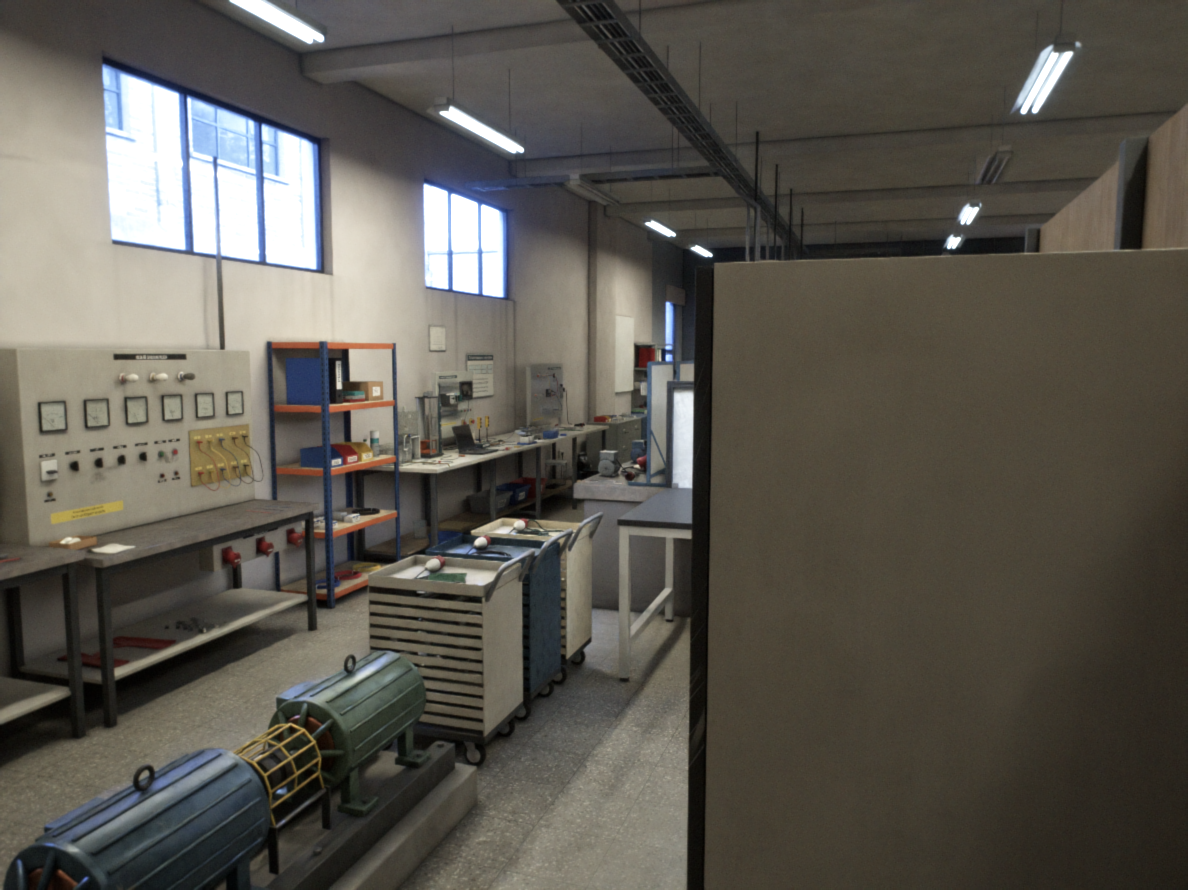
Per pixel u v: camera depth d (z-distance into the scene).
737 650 0.830
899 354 0.759
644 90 5.411
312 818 3.000
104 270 4.701
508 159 9.516
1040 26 5.637
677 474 5.650
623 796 3.455
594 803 3.401
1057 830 0.756
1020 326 0.727
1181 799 0.723
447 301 8.343
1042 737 0.753
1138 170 1.356
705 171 7.742
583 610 4.780
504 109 7.572
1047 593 0.740
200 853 2.168
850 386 0.775
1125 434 0.711
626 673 4.657
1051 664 0.745
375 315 7.187
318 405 5.936
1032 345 0.726
